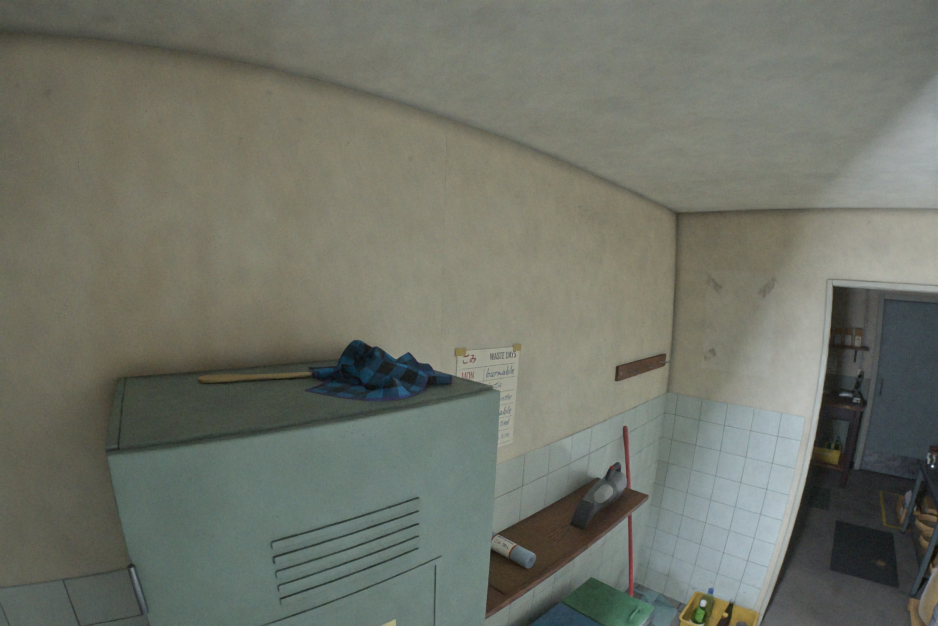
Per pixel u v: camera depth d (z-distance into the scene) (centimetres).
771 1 44.6
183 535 41.0
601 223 167.0
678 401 227.0
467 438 69.4
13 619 48.8
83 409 61.9
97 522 63.0
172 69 66.0
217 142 74.4
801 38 50.9
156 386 62.4
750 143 103.7
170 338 72.5
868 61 49.6
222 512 44.1
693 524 216.3
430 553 66.3
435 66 81.3
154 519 38.8
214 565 43.3
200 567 42.2
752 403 193.6
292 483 50.0
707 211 208.6
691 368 221.1
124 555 66.2
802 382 173.0
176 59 66.1
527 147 133.8
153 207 68.0
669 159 130.9
